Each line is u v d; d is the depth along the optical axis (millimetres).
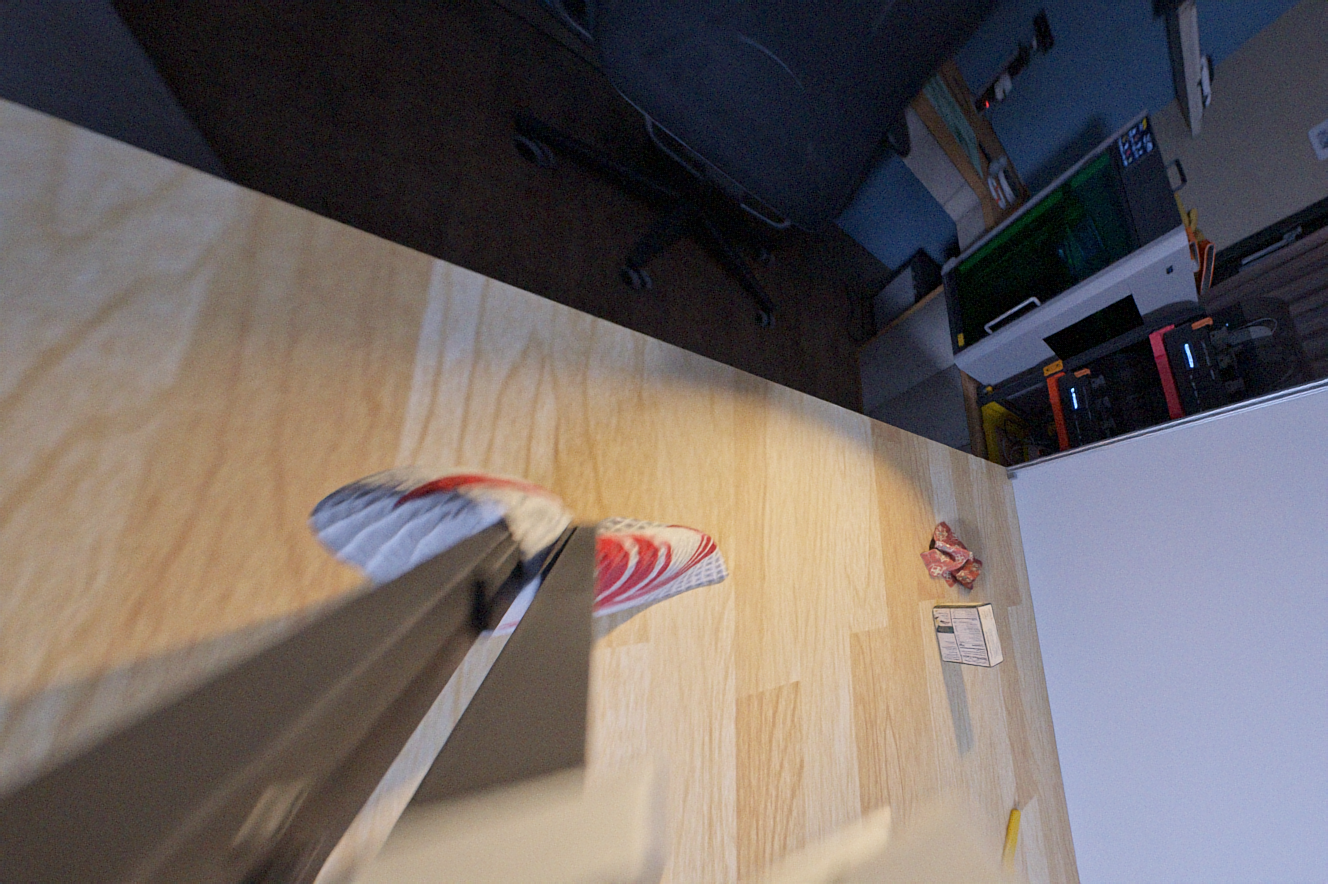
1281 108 1137
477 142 828
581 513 266
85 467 152
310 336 199
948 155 1065
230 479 174
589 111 1020
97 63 379
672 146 1186
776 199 866
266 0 655
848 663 407
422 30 800
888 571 483
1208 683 570
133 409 162
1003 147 1459
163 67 569
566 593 59
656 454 311
